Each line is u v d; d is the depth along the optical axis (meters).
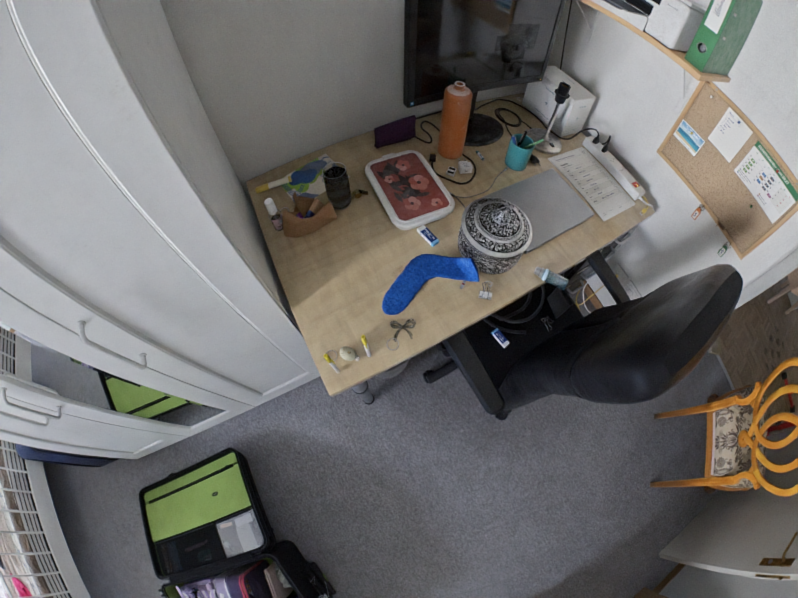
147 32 0.300
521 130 1.131
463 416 1.433
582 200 0.975
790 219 0.496
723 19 0.286
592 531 1.173
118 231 0.375
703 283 0.462
